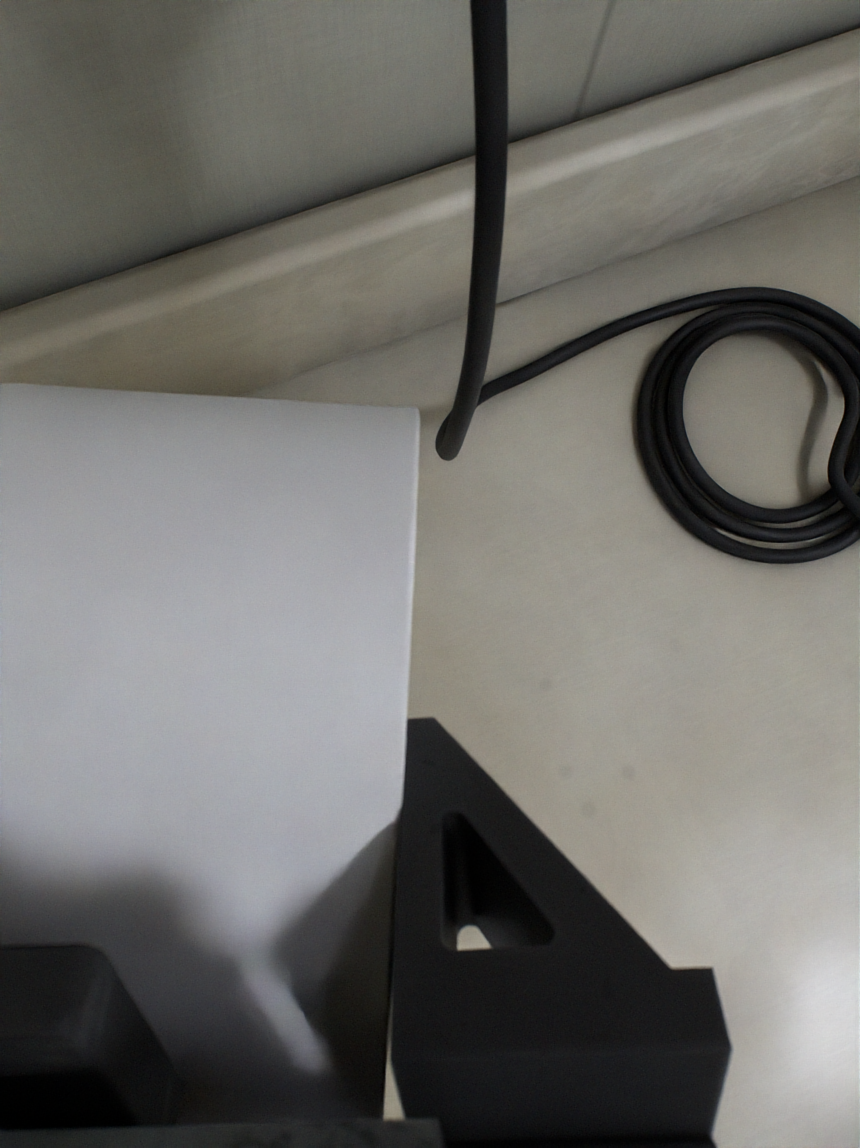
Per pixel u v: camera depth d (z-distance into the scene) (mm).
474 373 196
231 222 259
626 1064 89
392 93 235
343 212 261
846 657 320
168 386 295
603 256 333
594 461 329
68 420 141
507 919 112
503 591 317
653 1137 99
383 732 114
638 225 320
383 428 146
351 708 114
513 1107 95
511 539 321
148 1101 81
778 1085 290
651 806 305
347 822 112
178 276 254
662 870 301
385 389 330
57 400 149
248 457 135
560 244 310
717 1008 90
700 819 305
